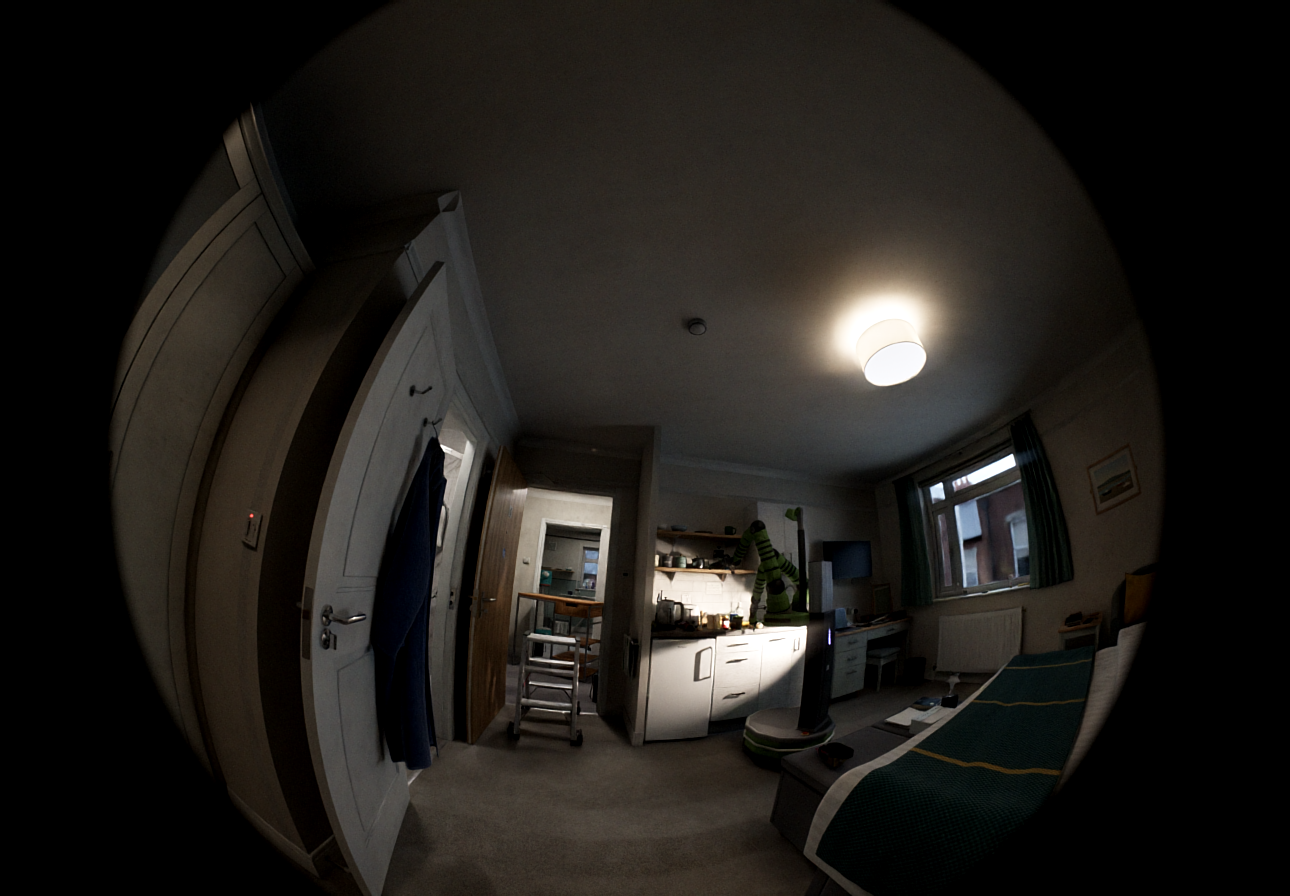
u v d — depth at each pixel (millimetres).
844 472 3265
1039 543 1183
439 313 878
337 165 505
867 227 850
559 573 7437
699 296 1392
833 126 514
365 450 615
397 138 527
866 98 358
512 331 1667
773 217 940
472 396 1710
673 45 359
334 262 703
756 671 2084
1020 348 1000
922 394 1757
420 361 855
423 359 875
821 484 3463
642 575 2336
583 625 7086
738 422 2484
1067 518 929
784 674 2097
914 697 1731
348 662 515
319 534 445
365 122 393
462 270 1198
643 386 2140
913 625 2502
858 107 405
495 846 554
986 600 1661
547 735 1732
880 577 3171
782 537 2813
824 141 582
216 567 305
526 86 482
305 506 550
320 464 608
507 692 2441
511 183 850
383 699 638
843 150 588
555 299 1452
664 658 2021
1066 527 927
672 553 2901
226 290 275
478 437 1987
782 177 769
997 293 797
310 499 570
